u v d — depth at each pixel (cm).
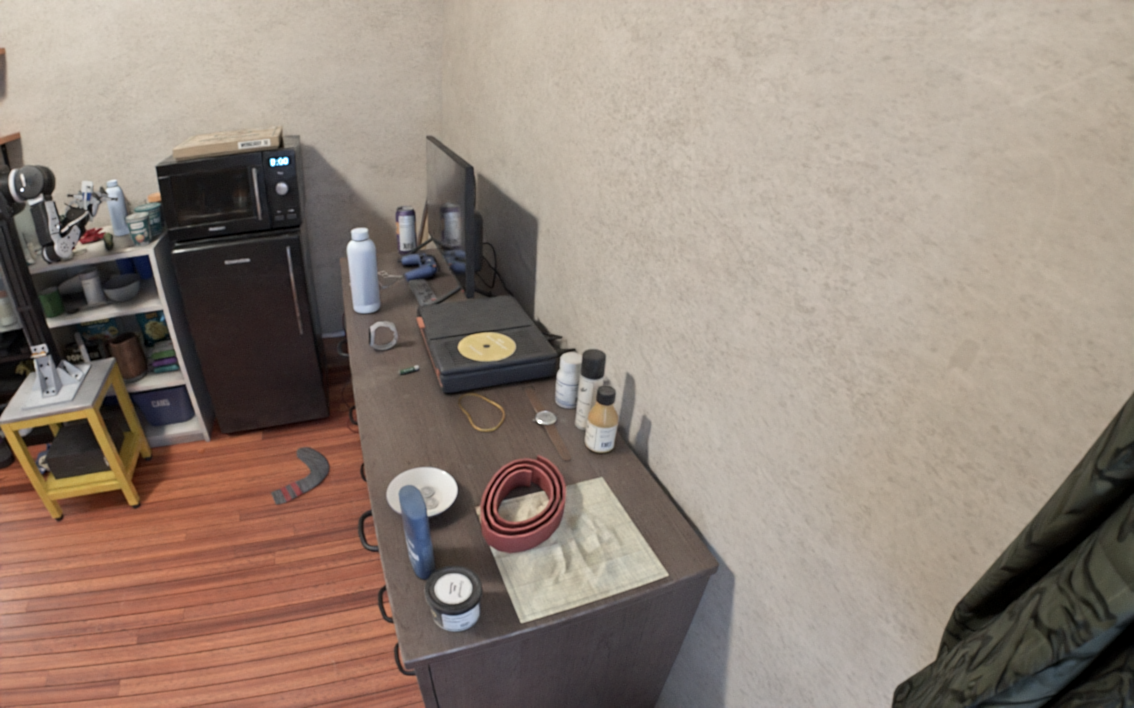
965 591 40.5
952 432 41.5
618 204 92.8
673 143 74.8
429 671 66.8
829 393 55.3
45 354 136.8
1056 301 31.5
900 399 46.6
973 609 35.8
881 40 41.0
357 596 149.1
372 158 218.8
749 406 68.4
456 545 73.8
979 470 39.2
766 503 67.2
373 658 132.1
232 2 165.4
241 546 158.8
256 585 146.9
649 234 85.1
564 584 69.1
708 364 75.7
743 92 59.6
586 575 70.6
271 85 187.4
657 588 69.6
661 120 76.4
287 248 173.2
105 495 166.9
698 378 78.5
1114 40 23.3
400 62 203.0
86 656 113.3
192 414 201.5
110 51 154.0
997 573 30.8
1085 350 29.8
